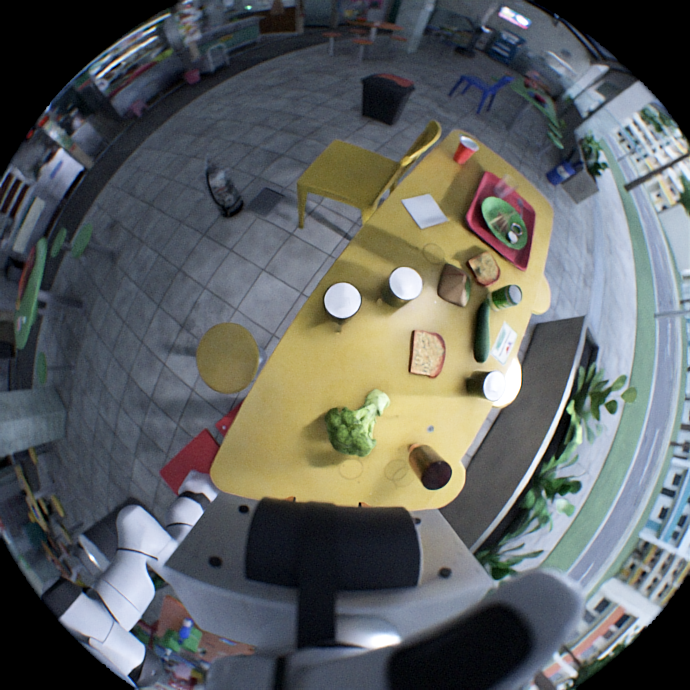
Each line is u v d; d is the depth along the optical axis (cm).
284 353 57.7
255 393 56.8
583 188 141.4
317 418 58.5
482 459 134.5
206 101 116.9
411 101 144.0
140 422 117.3
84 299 106.6
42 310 69.5
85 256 104.8
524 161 159.2
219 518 8.3
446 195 63.5
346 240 135.0
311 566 5.7
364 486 59.7
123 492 111.0
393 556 6.5
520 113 120.6
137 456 115.8
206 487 54.9
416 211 61.8
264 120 127.2
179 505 41.7
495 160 67.4
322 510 8.2
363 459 59.7
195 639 37.4
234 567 5.6
